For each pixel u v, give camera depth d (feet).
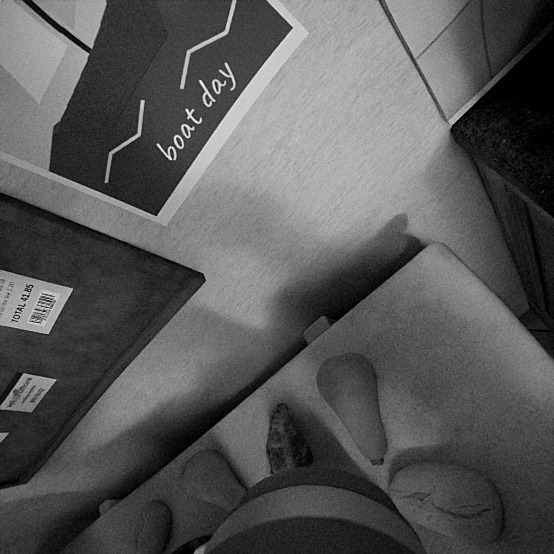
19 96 0.728
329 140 1.143
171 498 1.935
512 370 1.092
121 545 2.121
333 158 1.201
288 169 1.163
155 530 1.790
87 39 0.703
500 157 1.131
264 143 1.064
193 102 0.894
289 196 1.246
